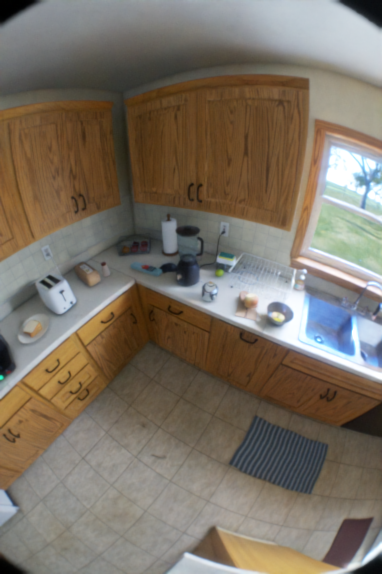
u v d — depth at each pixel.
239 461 1.060
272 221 0.909
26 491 0.592
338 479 0.726
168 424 1.331
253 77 0.492
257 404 1.439
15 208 0.704
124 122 1.273
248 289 1.186
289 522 0.557
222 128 0.748
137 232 1.978
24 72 0.274
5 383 0.639
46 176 0.772
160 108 0.811
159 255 1.618
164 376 1.688
